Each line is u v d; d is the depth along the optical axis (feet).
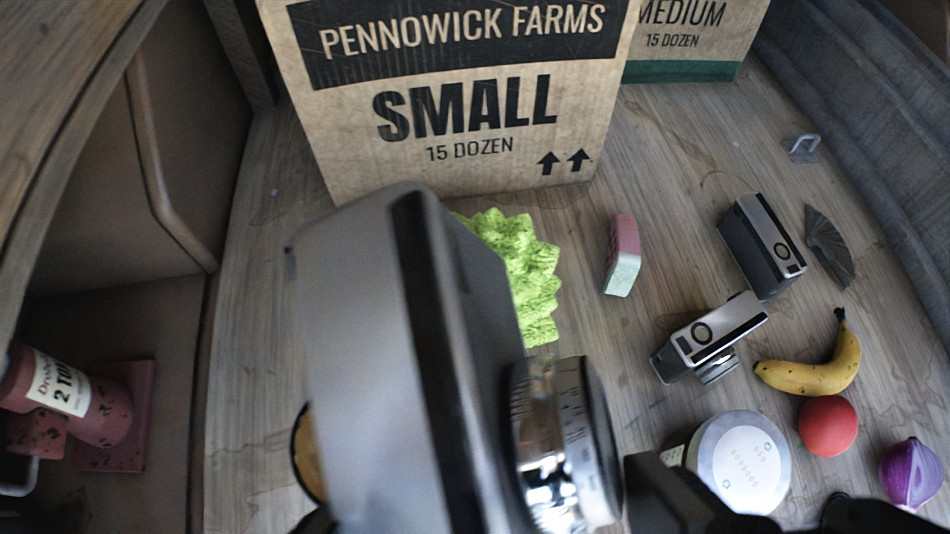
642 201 1.757
